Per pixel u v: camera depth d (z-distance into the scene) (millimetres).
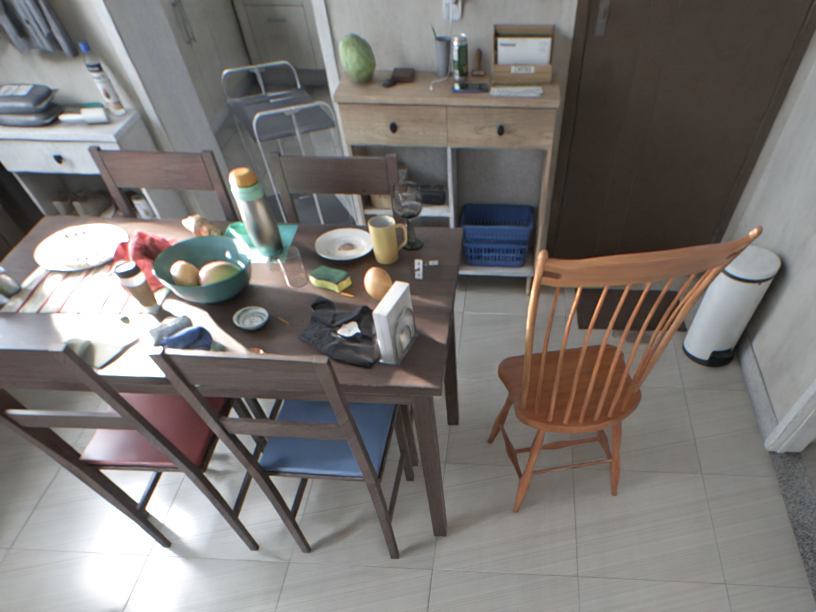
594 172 2205
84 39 1895
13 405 1304
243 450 1254
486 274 2411
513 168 2192
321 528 1816
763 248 1966
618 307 1096
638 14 1754
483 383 2204
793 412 1835
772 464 1973
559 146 2115
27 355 958
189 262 1250
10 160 2056
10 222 2502
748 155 2114
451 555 1760
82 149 2005
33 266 1318
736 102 1958
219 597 1675
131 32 1924
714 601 1670
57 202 2211
